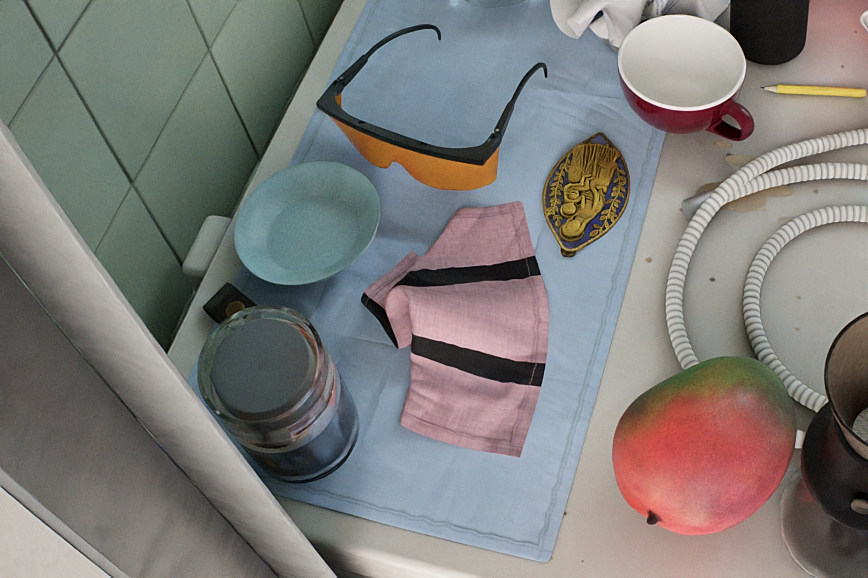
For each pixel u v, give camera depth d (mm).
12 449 424
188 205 946
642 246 807
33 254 389
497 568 693
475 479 728
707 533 642
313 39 1118
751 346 747
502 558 696
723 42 843
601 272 799
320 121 928
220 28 941
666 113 808
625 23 893
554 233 821
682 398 641
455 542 707
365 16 992
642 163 847
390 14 987
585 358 763
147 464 528
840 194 803
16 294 413
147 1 828
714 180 829
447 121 904
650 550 682
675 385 652
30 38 705
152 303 918
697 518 625
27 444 433
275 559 666
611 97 889
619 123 873
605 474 715
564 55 923
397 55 956
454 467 735
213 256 879
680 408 636
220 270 861
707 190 823
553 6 936
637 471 635
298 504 740
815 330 745
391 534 717
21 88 707
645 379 748
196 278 879
